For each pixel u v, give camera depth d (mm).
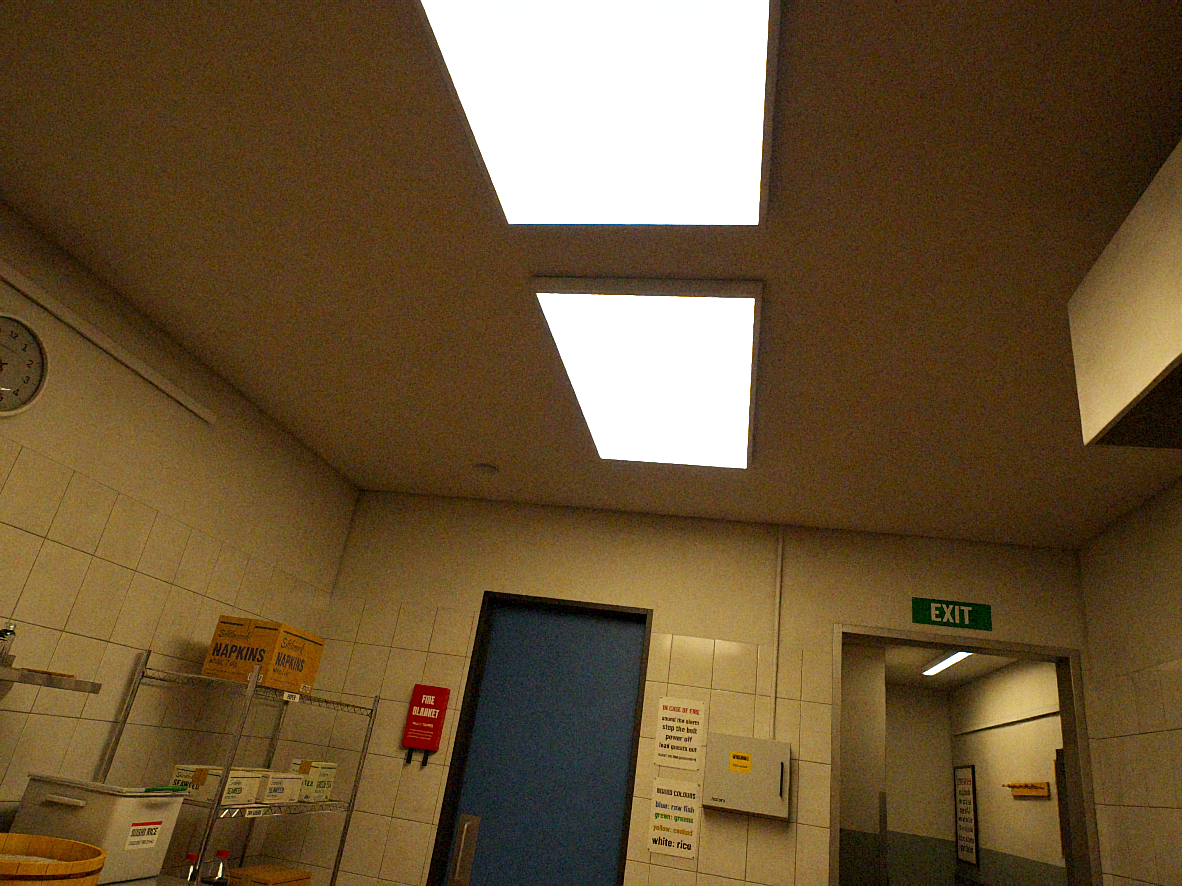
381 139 1749
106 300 2568
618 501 3870
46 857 2078
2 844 2050
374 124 1709
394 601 4017
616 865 3450
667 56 1384
